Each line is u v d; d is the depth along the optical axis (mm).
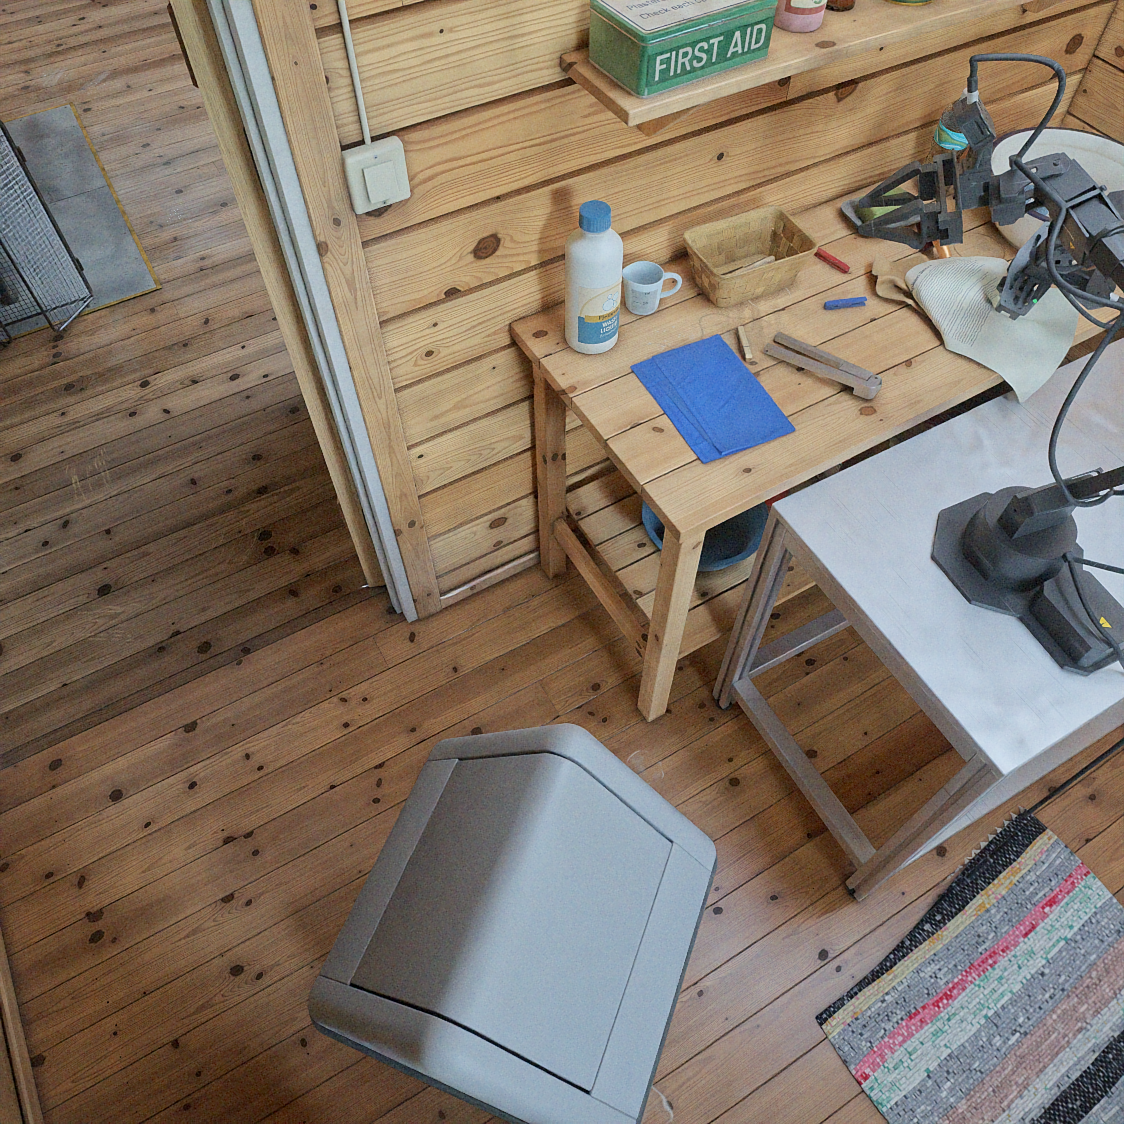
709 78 1105
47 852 1668
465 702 1848
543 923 829
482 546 1897
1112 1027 1491
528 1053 794
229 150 1128
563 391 1369
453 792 988
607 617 1965
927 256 1552
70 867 1652
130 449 2248
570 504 1845
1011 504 1134
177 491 2170
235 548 2072
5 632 1942
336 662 1901
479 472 1705
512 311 1437
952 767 1765
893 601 1204
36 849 1671
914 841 1326
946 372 1386
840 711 1835
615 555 1771
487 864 847
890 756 1779
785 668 1893
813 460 1281
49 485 2181
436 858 924
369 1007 839
